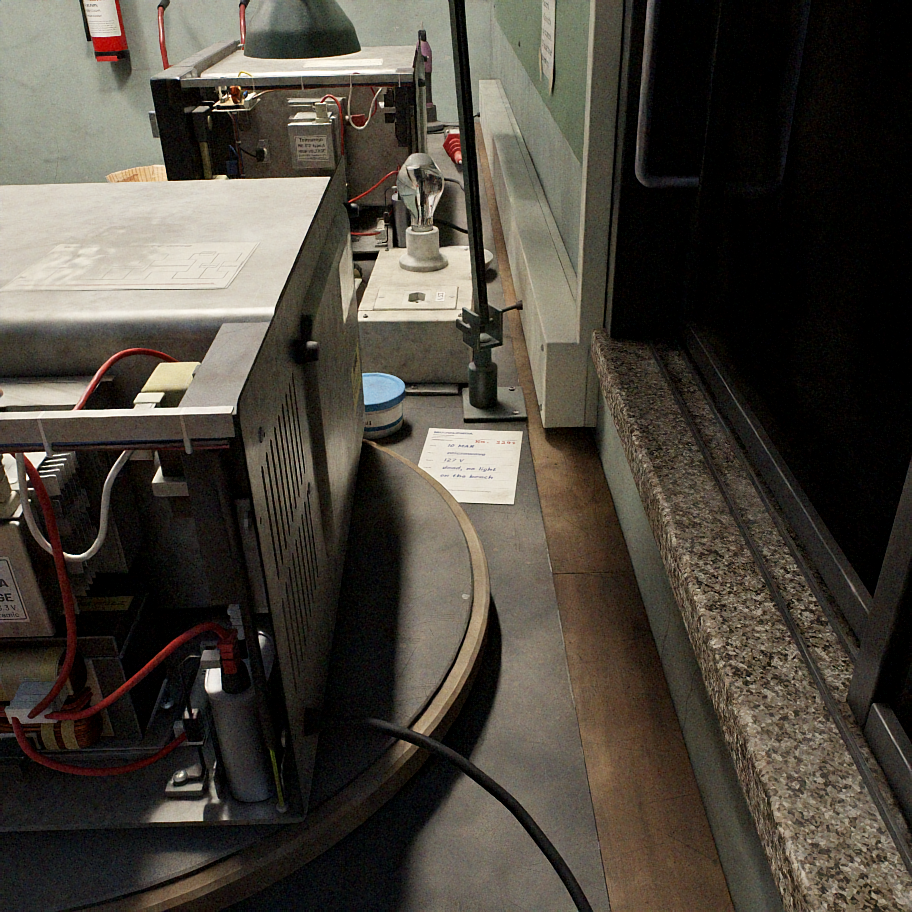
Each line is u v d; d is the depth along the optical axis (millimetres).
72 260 552
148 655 529
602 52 747
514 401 1010
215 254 556
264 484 401
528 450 928
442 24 4105
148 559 547
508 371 1092
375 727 485
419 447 938
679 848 532
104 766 511
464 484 874
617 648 679
